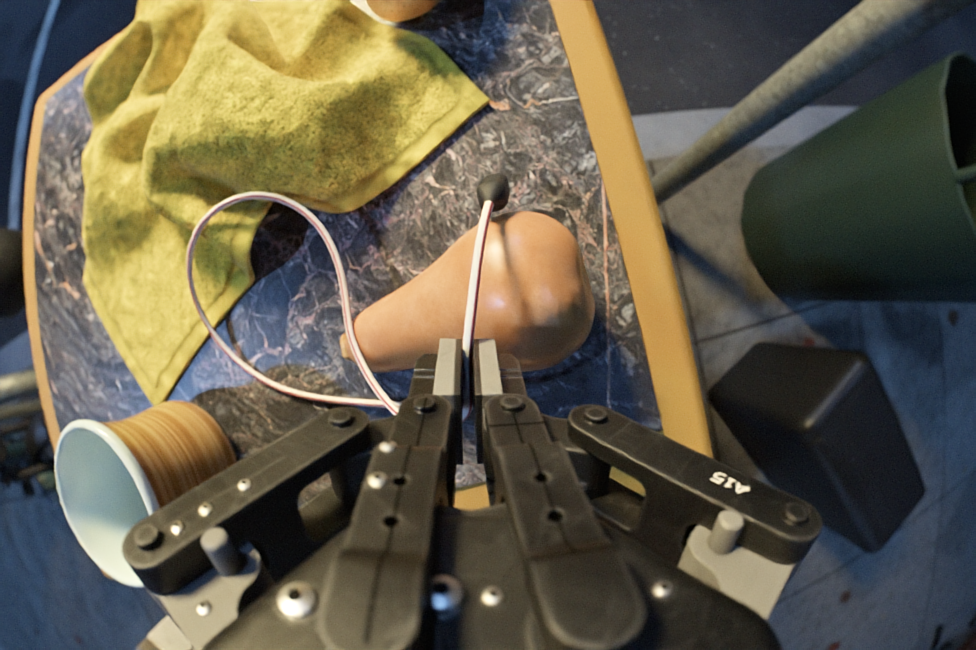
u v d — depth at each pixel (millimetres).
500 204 158
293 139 157
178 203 152
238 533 54
